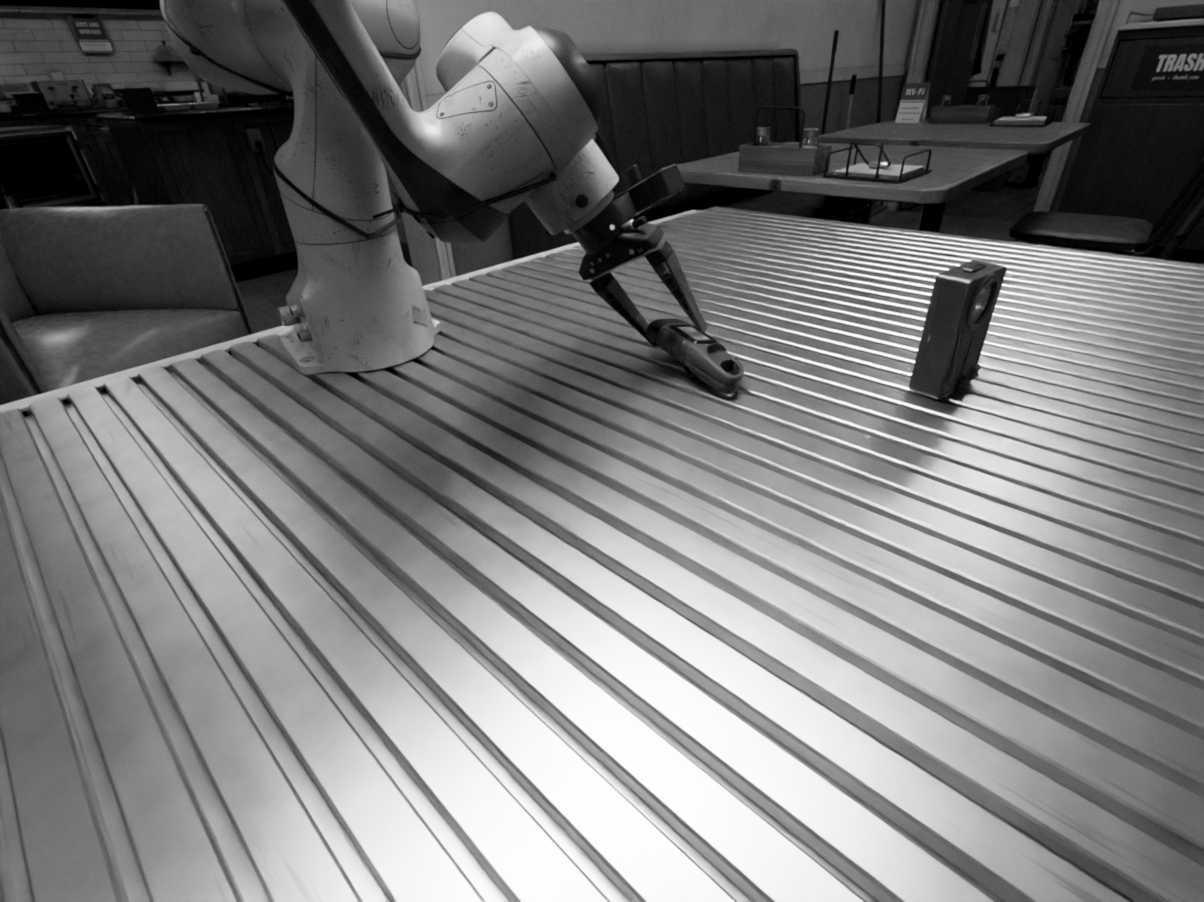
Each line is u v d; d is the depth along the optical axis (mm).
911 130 2307
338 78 400
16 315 1654
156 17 5338
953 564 393
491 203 468
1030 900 236
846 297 847
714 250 1099
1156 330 704
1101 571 383
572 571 402
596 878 259
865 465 493
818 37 3220
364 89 406
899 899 238
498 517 455
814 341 718
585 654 345
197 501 491
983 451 504
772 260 1028
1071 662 327
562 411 594
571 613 371
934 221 2417
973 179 1386
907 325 750
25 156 4579
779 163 1513
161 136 3161
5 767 313
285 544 457
